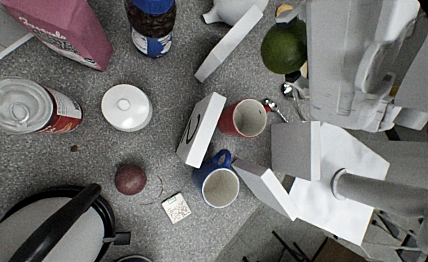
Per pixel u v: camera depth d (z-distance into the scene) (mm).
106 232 334
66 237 235
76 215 192
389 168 1259
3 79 216
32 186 314
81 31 224
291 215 336
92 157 341
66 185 326
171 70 381
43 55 312
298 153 377
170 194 390
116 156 354
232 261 1461
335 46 167
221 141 423
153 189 378
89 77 335
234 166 415
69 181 330
